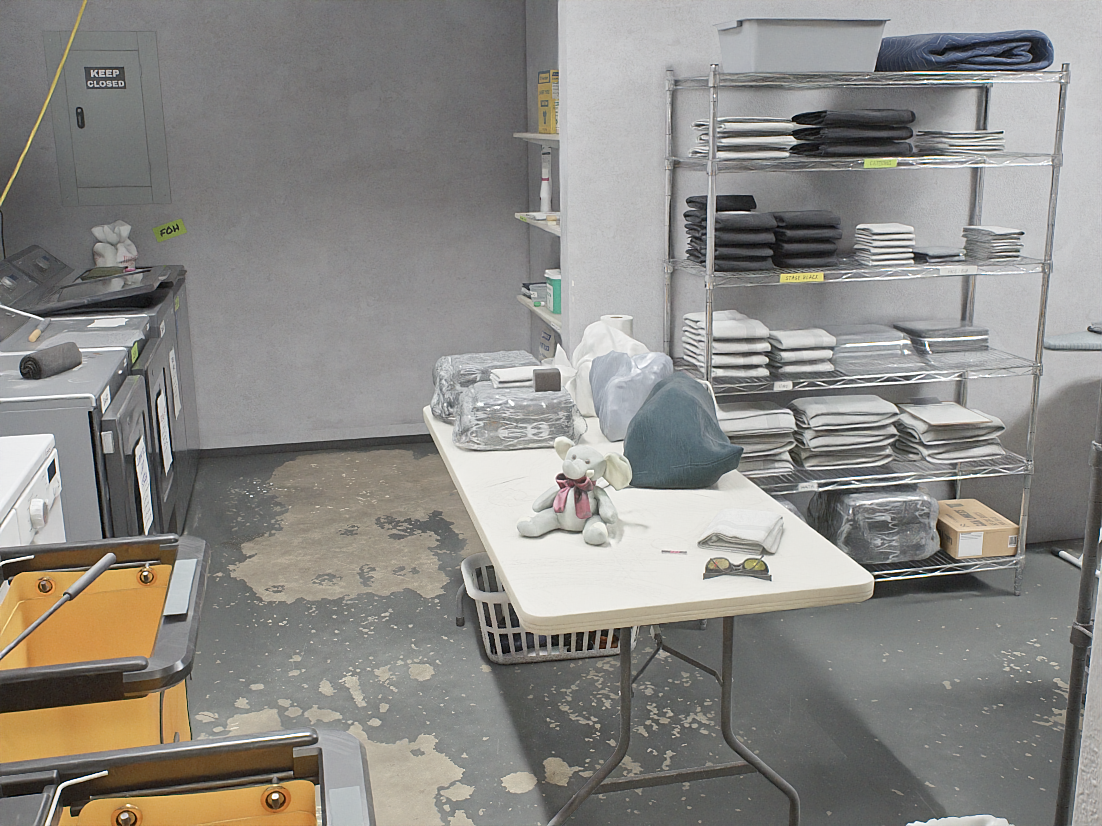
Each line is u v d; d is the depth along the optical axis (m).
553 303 4.979
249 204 5.833
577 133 3.946
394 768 3.158
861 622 4.028
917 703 3.471
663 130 4.008
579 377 3.824
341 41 5.744
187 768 1.332
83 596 1.972
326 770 1.306
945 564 4.535
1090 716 1.335
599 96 3.932
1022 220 4.390
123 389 3.622
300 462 5.991
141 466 3.601
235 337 5.974
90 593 1.972
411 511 5.223
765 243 4.038
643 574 2.519
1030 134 4.312
